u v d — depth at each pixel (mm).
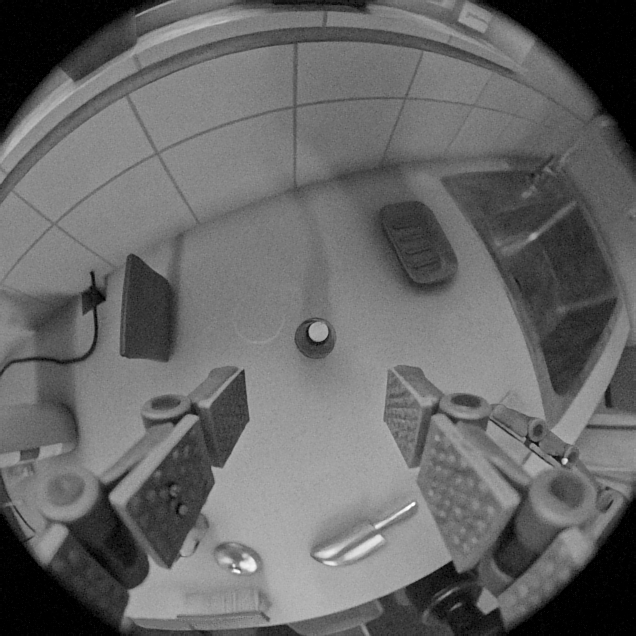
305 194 342
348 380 296
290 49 129
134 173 188
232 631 762
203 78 130
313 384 293
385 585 234
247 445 274
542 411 298
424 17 126
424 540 254
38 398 253
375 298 317
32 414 171
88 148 125
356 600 226
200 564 229
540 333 584
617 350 339
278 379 292
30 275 187
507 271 338
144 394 277
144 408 56
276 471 270
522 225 543
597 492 66
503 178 389
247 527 251
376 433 285
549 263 638
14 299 187
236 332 299
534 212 458
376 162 347
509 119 270
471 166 387
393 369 93
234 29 87
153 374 283
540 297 609
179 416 57
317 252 325
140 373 281
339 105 216
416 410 66
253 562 232
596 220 412
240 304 306
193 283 308
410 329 312
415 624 817
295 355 298
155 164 194
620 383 401
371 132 275
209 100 156
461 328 316
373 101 219
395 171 363
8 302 180
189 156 209
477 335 316
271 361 295
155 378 282
